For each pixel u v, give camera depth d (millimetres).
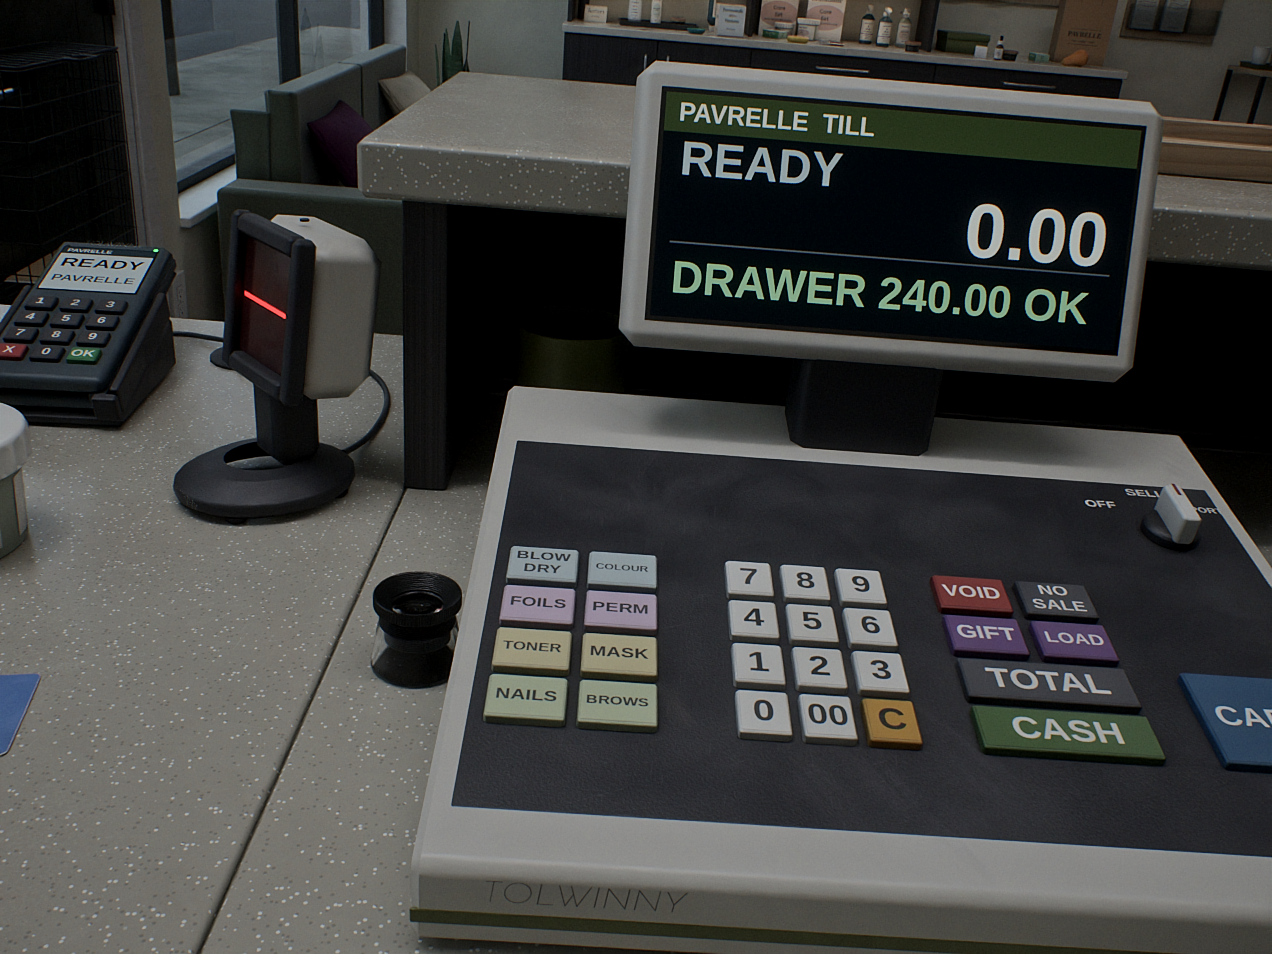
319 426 749
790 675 441
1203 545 533
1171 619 486
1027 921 369
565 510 516
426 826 371
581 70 4951
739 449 570
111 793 428
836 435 573
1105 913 368
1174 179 667
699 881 364
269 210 2736
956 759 412
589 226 810
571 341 678
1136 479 576
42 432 708
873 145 536
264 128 2798
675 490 536
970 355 550
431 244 615
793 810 387
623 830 376
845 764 406
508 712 408
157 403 763
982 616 478
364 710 485
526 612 452
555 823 376
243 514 617
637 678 431
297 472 639
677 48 4909
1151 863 382
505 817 376
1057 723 425
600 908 367
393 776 449
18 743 449
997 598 482
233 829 417
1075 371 556
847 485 550
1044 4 5237
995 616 478
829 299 545
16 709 466
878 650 455
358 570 588
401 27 5044
